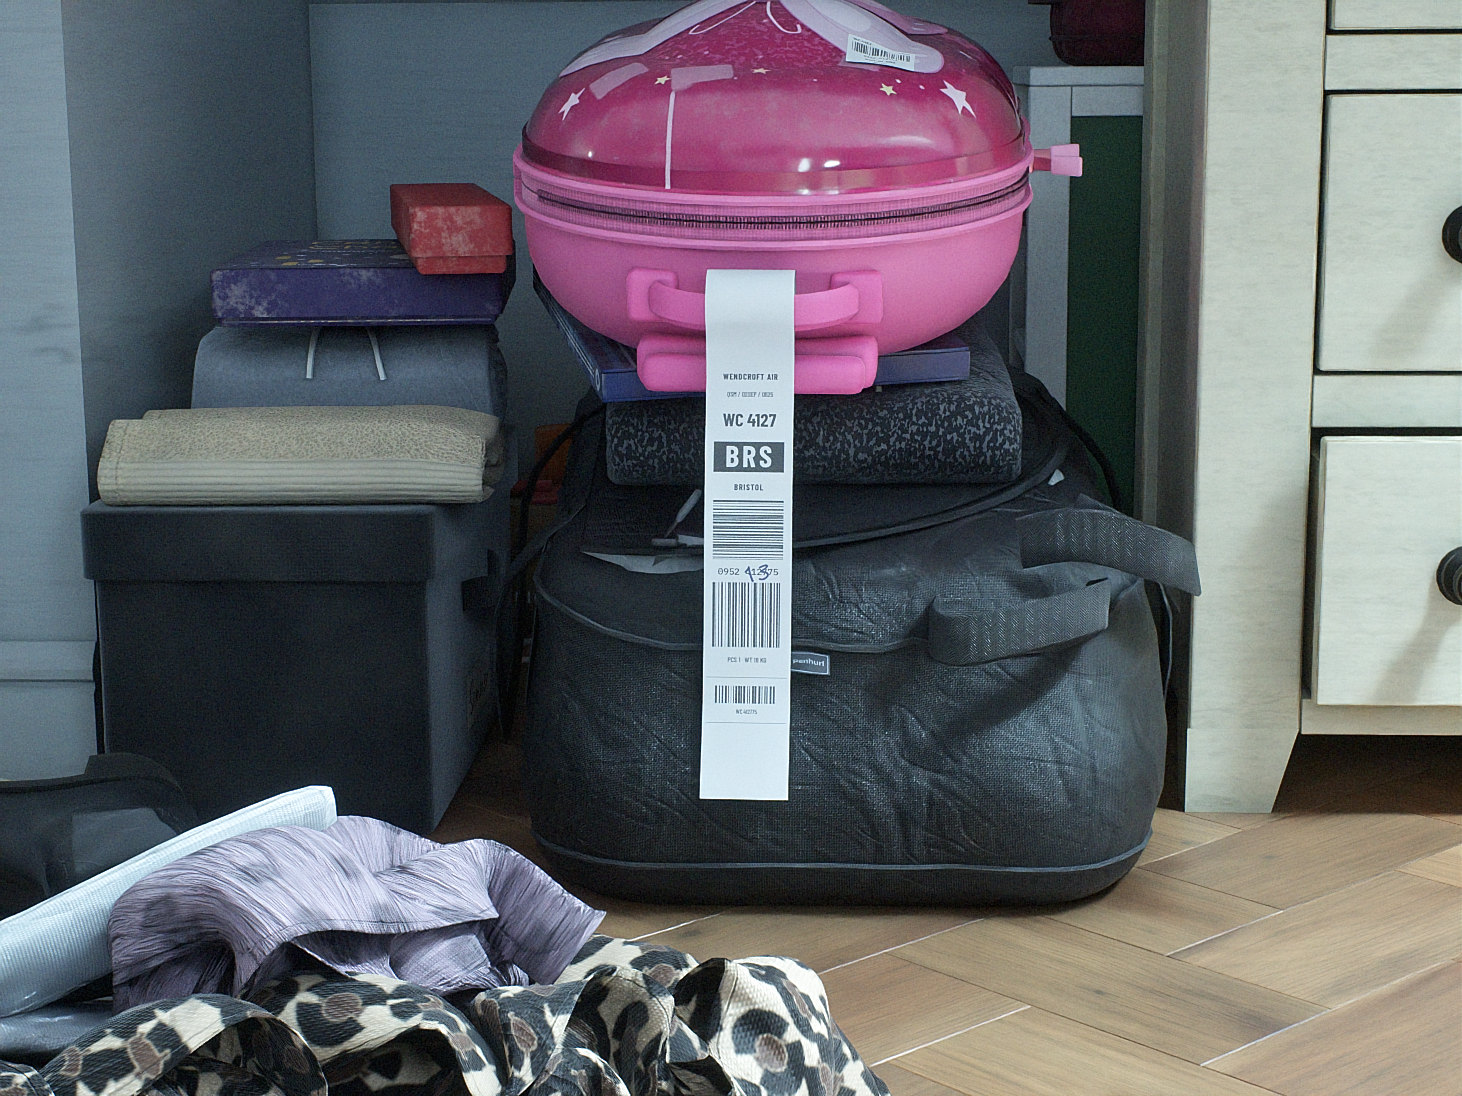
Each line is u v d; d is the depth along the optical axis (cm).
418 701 165.7
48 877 144.8
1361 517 163.9
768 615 149.7
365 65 239.3
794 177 149.5
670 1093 101.9
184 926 100.1
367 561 163.2
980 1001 137.4
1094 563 149.9
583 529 157.2
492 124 239.8
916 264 153.6
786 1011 102.1
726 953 145.1
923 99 153.7
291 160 231.7
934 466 163.9
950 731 149.4
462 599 180.5
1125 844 152.0
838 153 150.0
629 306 153.0
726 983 101.6
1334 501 163.8
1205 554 168.2
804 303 148.2
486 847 110.8
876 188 150.7
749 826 149.7
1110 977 140.9
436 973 104.8
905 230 152.3
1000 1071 127.9
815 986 106.8
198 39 199.6
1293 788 177.1
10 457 171.8
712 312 147.6
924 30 170.5
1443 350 164.5
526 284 242.5
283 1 228.3
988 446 163.3
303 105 236.5
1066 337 212.3
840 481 165.0
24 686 173.9
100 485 162.4
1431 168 162.3
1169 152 192.2
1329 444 163.1
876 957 144.3
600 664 151.8
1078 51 209.5
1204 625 169.2
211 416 174.2
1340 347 164.8
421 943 104.9
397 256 182.5
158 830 145.9
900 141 151.4
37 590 173.5
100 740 174.8
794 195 149.6
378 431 164.7
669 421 163.6
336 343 182.5
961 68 159.6
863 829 149.4
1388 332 164.5
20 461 171.8
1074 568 153.5
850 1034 132.9
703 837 149.9
